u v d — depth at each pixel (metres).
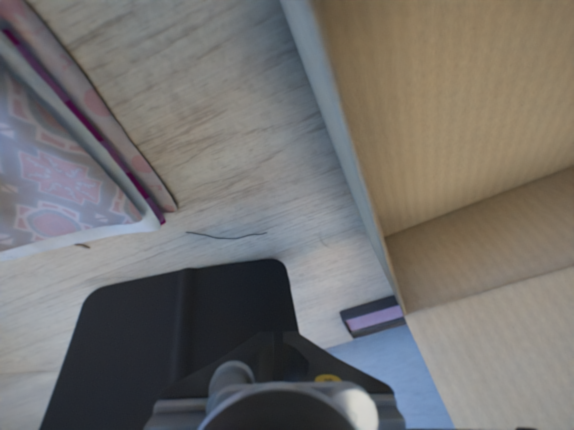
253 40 0.118
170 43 0.113
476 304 0.205
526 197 0.226
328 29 0.117
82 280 0.224
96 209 0.142
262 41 0.119
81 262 0.207
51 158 0.118
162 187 0.163
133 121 0.134
